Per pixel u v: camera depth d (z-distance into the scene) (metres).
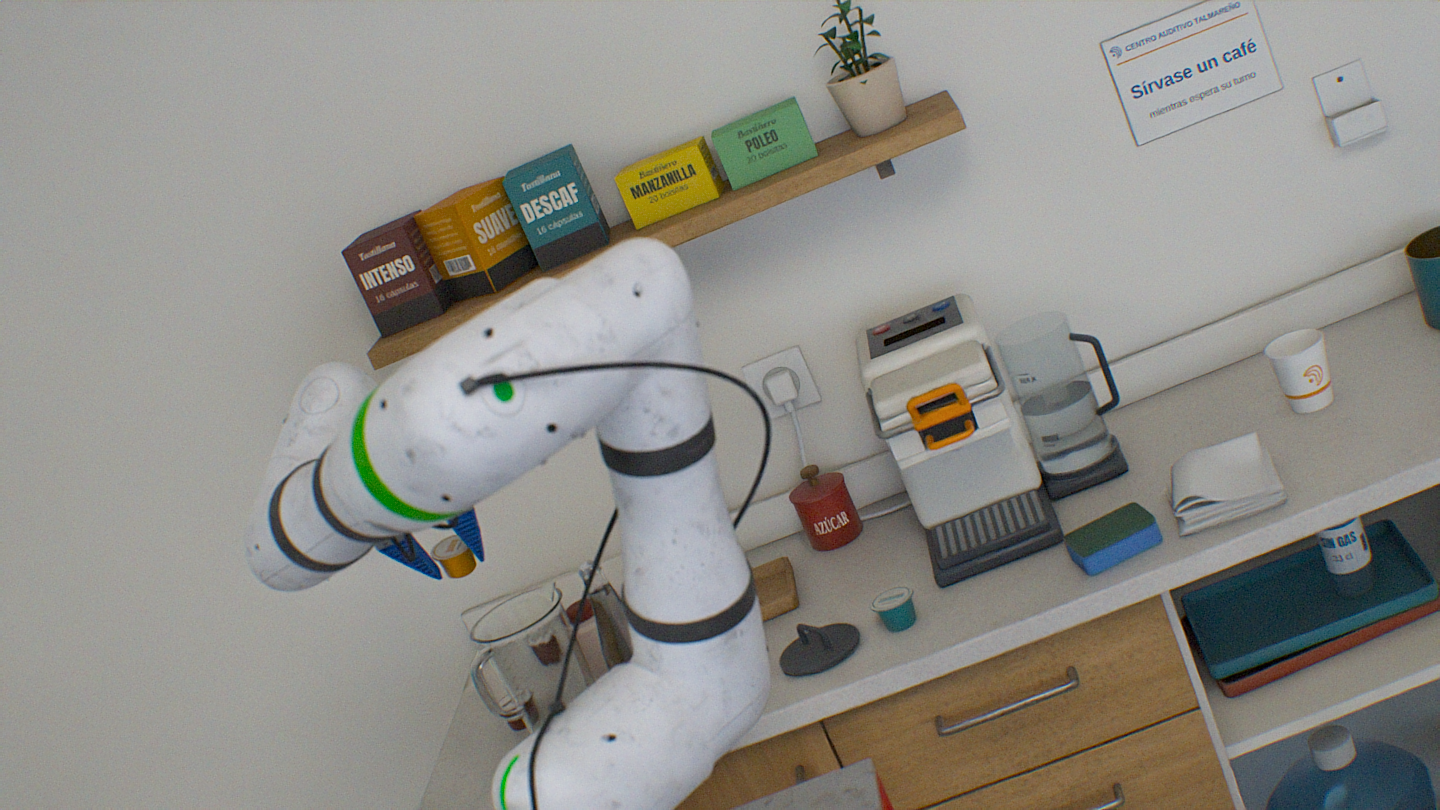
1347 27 2.142
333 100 2.210
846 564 2.167
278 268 2.278
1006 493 2.068
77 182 2.251
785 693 1.904
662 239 2.077
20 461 2.371
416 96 2.206
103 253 2.279
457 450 1.248
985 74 2.176
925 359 2.011
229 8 2.179
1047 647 1.874
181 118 2.222
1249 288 2.246
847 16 2.160
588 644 2.093
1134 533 1.855
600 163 2.224
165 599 2.426
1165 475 2.019
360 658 2.442
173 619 2.435
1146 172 2.206
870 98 2.069
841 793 1.693
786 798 1.727
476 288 2.158
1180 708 1.891
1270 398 2.094
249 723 2.480
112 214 2.263
